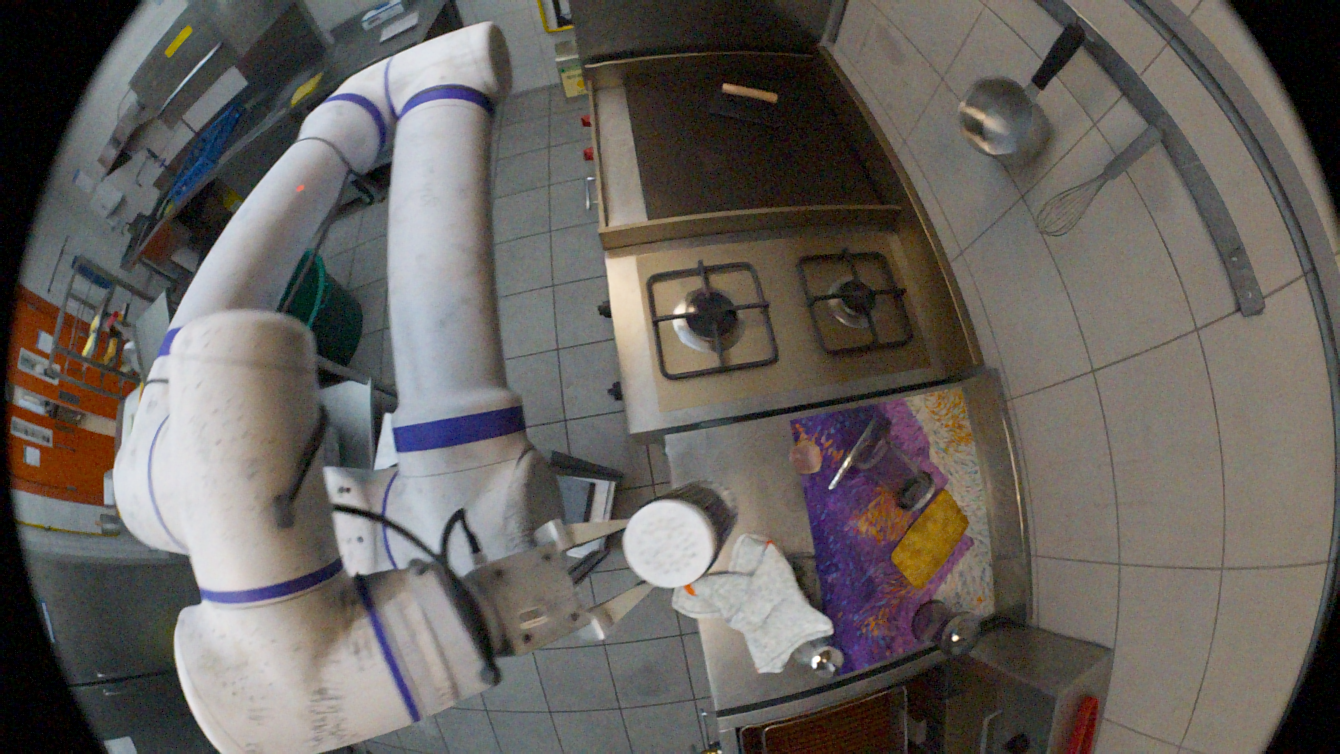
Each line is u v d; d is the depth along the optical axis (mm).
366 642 148
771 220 785
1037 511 554
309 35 890
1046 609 508
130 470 87
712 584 611
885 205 772
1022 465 592
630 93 901
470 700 1338
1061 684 336
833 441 687
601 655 1411
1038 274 487
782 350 760
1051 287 466
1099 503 409
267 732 82
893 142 762
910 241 780
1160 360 284
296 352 151
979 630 502
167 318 445
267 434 128
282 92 1101
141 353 440
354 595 162
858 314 763
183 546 104
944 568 643
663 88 907
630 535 326
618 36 802
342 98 296
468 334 385
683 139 864
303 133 293
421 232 354
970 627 502
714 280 785
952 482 675
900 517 662
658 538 322
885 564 645
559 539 297
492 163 1855
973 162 550
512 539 365
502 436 398
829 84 874
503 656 233
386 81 333
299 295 1513
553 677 1383
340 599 152
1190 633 184
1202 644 154
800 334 767
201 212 1203
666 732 1345
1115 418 376
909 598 632
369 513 201
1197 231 178
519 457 408
